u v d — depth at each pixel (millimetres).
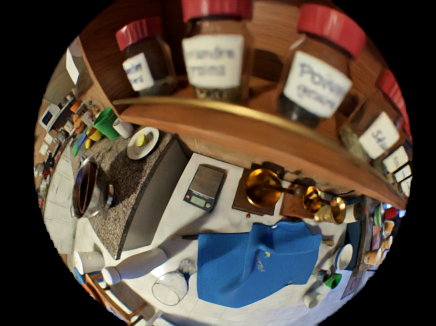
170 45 123
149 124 101
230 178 437
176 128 91
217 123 86
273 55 107
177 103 67
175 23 82
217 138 84
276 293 174
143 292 407
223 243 308
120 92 94
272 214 272
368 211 175
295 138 78
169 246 295
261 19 63
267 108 98
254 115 57
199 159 482
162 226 333
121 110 109
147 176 314
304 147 74
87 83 233
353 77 56
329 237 263
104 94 73
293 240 281
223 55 50
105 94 73
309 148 73
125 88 99
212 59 52
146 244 352
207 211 355
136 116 100
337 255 171
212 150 435
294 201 298
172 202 385
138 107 111
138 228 304
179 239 313
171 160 466
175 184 553
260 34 85
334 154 70
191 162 475
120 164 335
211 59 52
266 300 160
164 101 69
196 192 389
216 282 224
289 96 66
